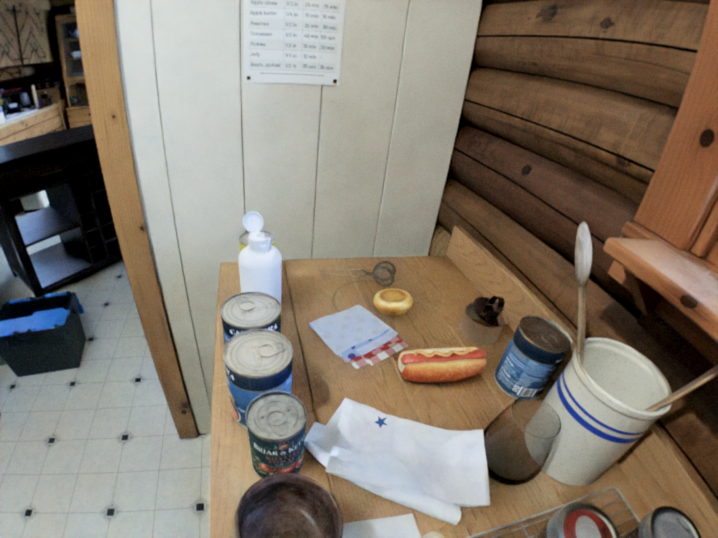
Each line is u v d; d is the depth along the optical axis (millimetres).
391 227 1041
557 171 611
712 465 345
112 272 2435
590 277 575
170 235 934
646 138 413
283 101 781
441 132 886
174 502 1245
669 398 339
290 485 354
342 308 732
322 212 975
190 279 1028
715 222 338
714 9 248
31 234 2004
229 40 678
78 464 1311
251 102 769
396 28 713
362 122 841
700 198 338
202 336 1166
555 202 607
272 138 830
